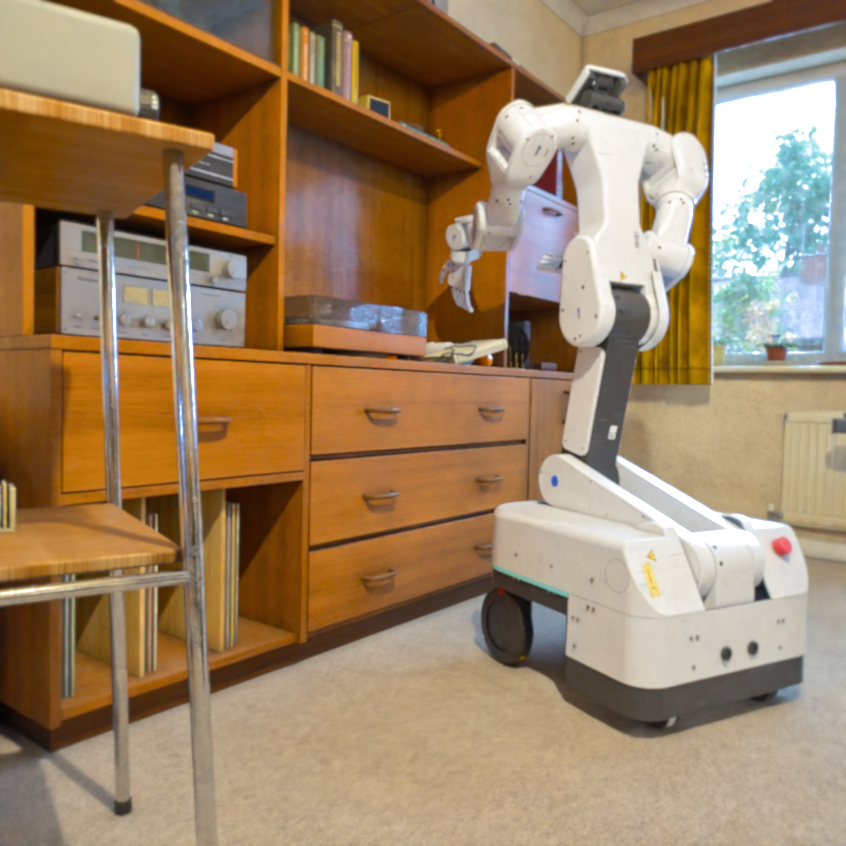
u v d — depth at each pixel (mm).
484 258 2622
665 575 1468
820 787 1285
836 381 3095
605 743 1430
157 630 1754
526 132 1712
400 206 2654
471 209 2651
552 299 2839
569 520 1687
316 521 1762
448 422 2167
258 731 1446
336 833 1120
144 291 1533
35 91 718
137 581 755
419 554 2084
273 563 1794
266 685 1670
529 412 2544
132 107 767
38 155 808
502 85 2565
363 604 1907
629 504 1659
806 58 3154
